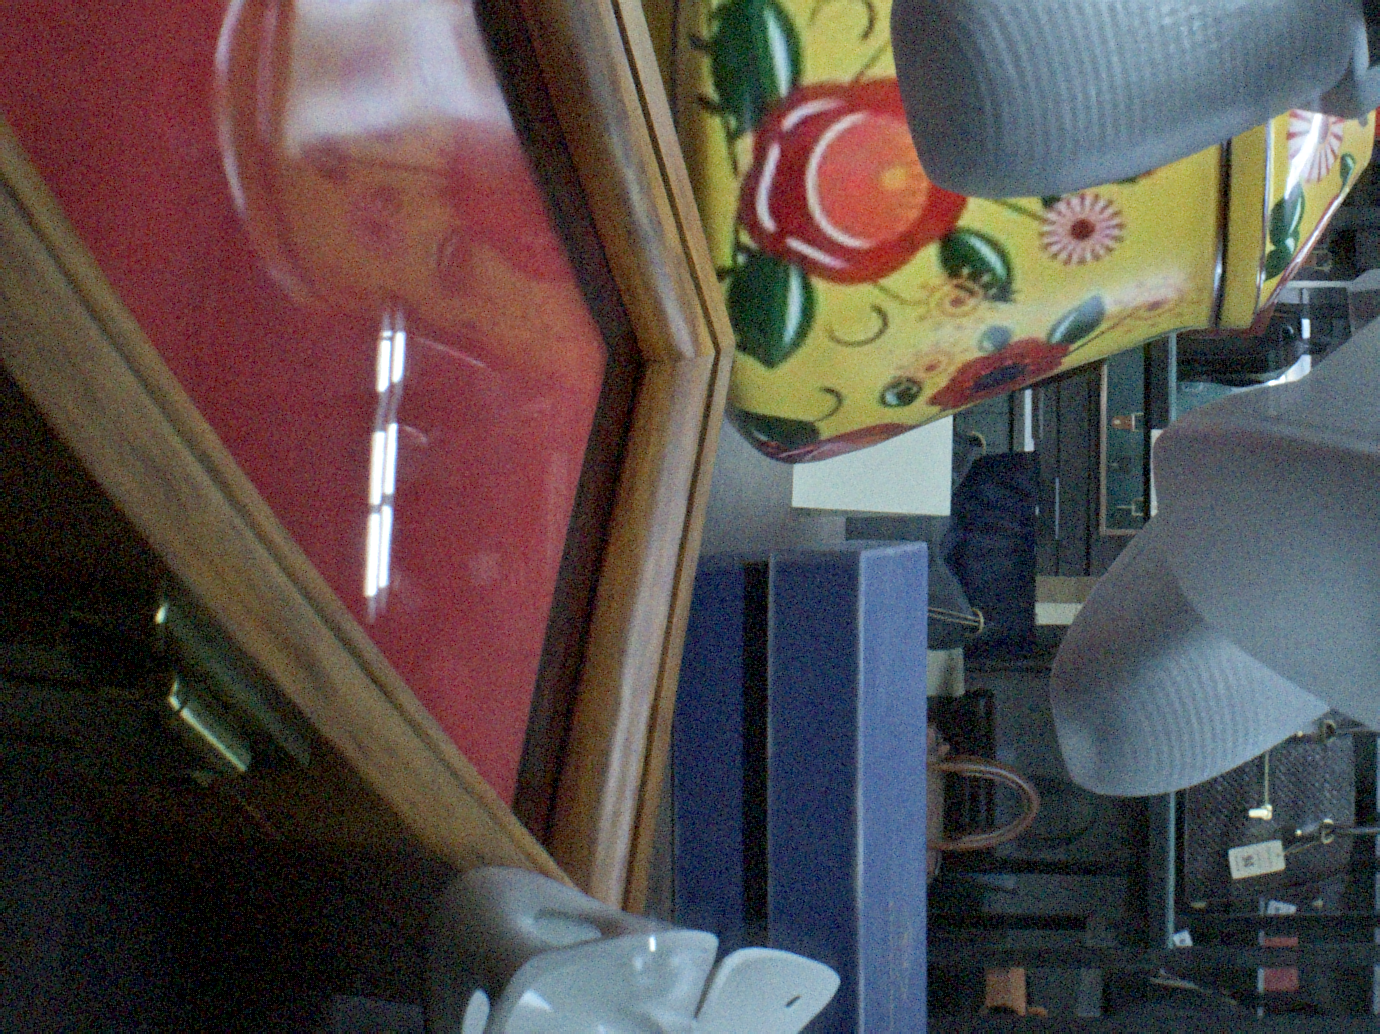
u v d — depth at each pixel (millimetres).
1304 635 102
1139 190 286
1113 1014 1949
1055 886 3629
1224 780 1731
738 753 361
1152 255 294
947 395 307
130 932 146
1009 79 102
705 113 260
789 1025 236
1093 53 103
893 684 410
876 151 268
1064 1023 1646
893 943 400
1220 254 297
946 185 108
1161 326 314
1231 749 132
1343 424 95
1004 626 2227
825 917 351
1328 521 95
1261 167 287
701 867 357
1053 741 3703
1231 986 3563
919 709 462
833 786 356
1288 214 298
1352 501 93
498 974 125
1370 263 4171
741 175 262
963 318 288
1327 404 98
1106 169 108
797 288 272
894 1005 398
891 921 397
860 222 270
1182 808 1730
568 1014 152
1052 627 4000
